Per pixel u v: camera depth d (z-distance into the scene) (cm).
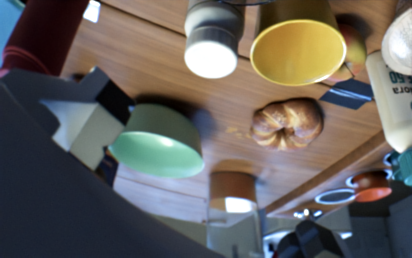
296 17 25.6
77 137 6.1
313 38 33.0
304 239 9.6
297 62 31.7
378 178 63.0
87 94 6.0
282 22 25.3
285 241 9.9
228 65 27.1
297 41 33.3
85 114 5.9
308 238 9.6
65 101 5.0
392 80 39.5
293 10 26.3
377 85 39.8
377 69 41.1
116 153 41.8
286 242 9.9
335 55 29.9
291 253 9.5
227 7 28.0
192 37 25.8
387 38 34.5
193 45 25.2
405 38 33.6
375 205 324.8
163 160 48.2
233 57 26.5
